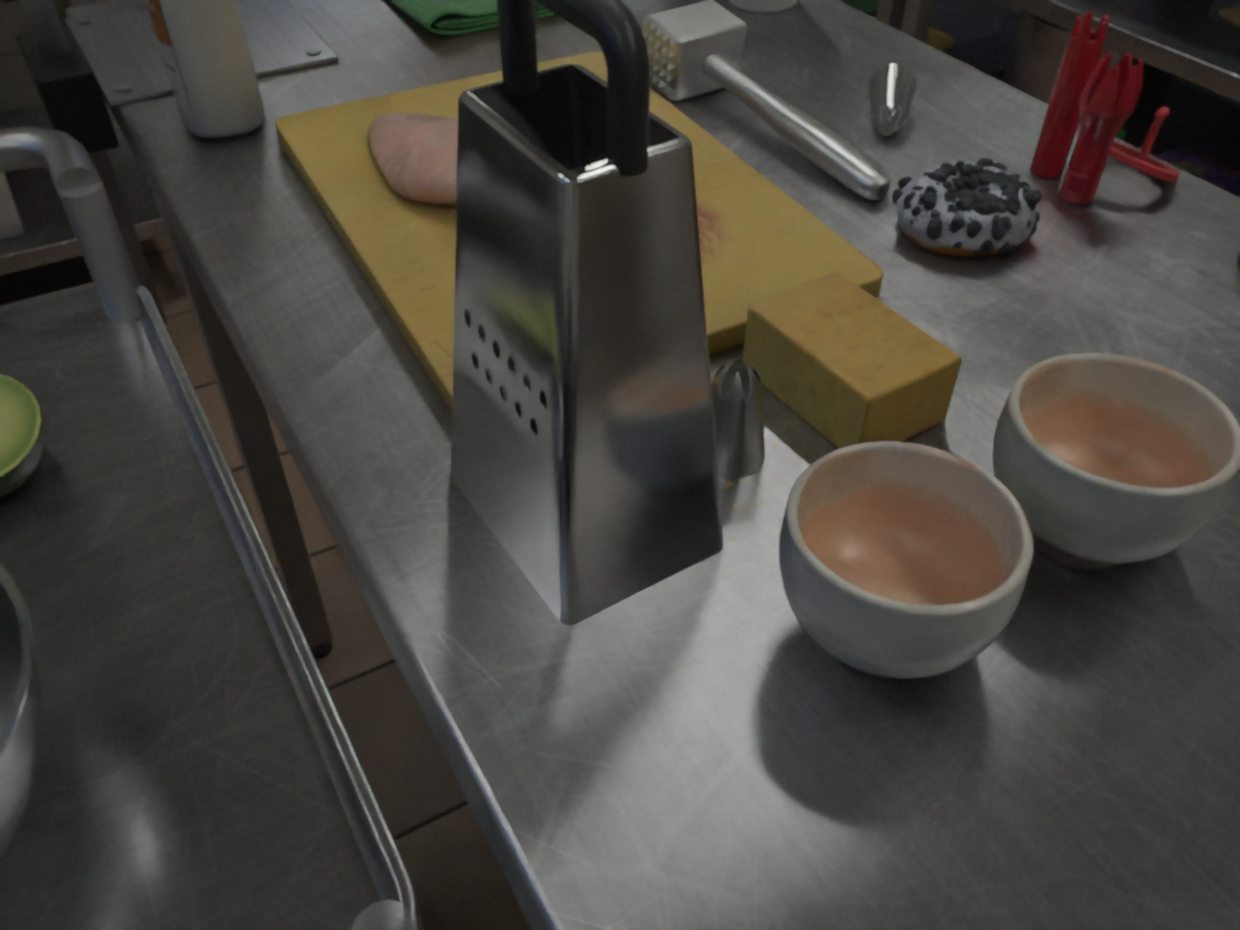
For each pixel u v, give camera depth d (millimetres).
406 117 714
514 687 417
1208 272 629
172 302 2187
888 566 435
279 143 754
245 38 741
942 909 354
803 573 381
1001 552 407
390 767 1403
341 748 446
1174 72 1765
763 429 500
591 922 350
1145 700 413
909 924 350
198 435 613
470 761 395
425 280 601
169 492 584
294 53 858
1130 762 393
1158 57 1780
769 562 465
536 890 359
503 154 356
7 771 371
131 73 829
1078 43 655
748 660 426
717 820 376
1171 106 2392
